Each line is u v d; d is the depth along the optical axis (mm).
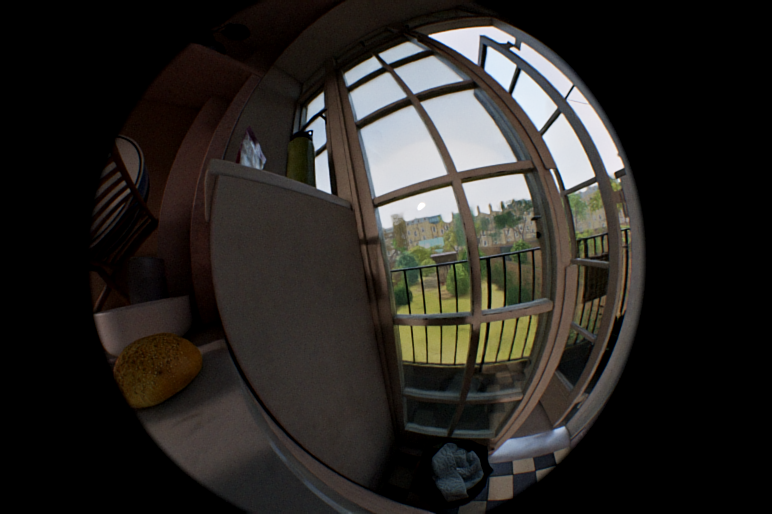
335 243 234
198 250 132
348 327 227
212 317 138
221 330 114
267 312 119
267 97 290
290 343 132
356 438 157
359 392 211
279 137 393
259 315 110
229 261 93
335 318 205
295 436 79
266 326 114
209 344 76
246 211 110
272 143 369
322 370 159
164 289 87
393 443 277
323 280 198
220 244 86
